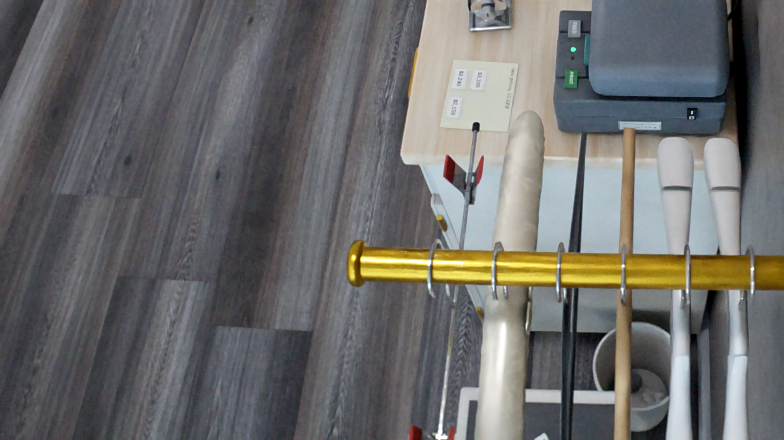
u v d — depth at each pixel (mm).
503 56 1226
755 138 1110
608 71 1051
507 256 664
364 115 2142
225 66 2211
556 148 1150
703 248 1403
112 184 2020
